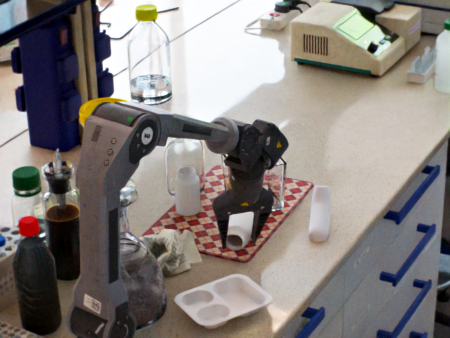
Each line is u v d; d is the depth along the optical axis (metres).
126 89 2.670
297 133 2.415
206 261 1.947
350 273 2.129
